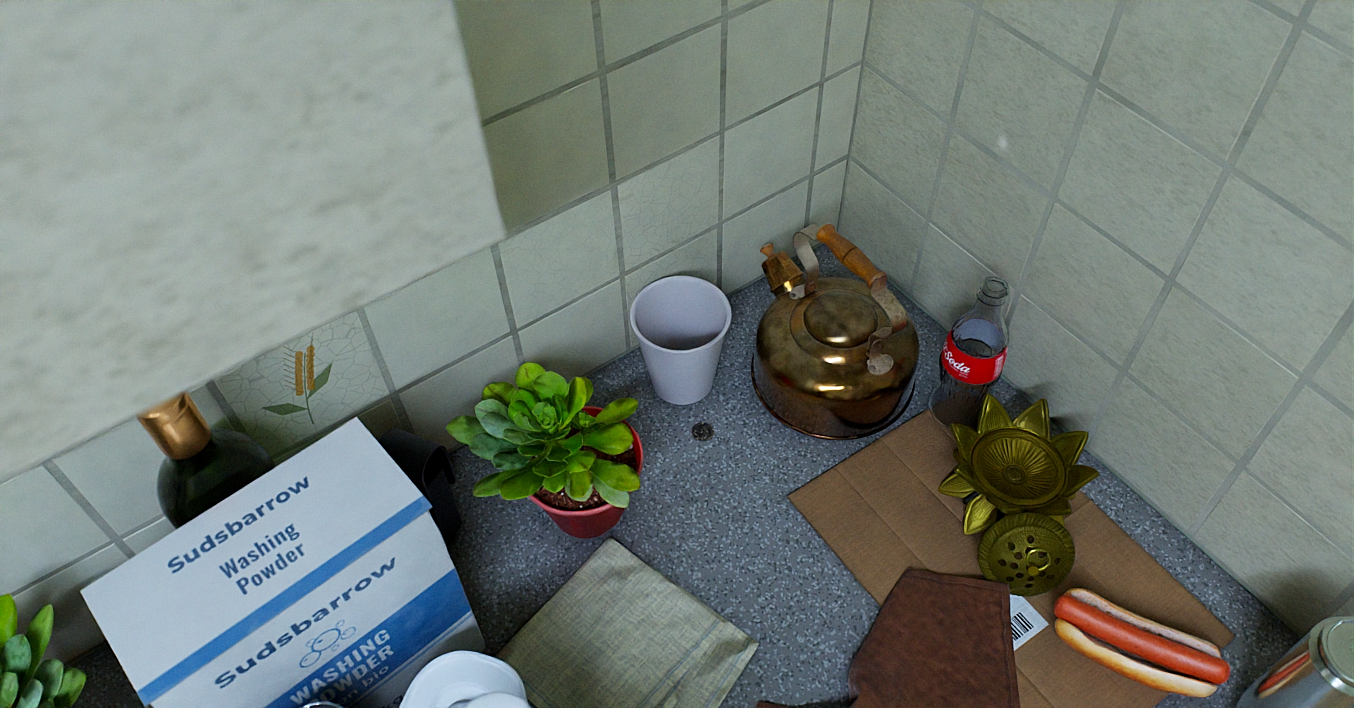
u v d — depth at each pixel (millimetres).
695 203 922
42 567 740
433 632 743
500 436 780
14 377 258
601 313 944
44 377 263
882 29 896
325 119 264
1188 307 761
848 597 847
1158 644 777
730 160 913
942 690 788
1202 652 773
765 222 1010
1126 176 752
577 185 816
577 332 941
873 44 914
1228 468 803
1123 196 763
